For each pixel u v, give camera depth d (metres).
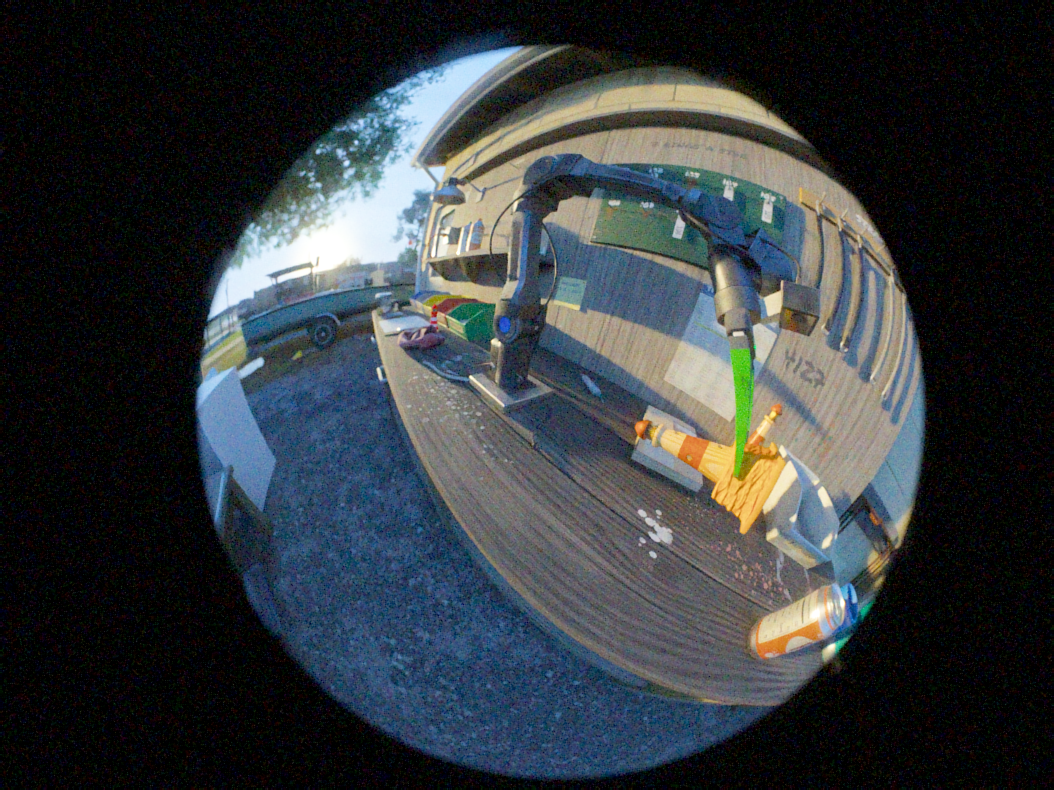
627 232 0.410
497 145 0.593
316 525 0.485
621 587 0.156
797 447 0.288
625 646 0.101
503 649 0.464
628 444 0.374
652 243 0.386
